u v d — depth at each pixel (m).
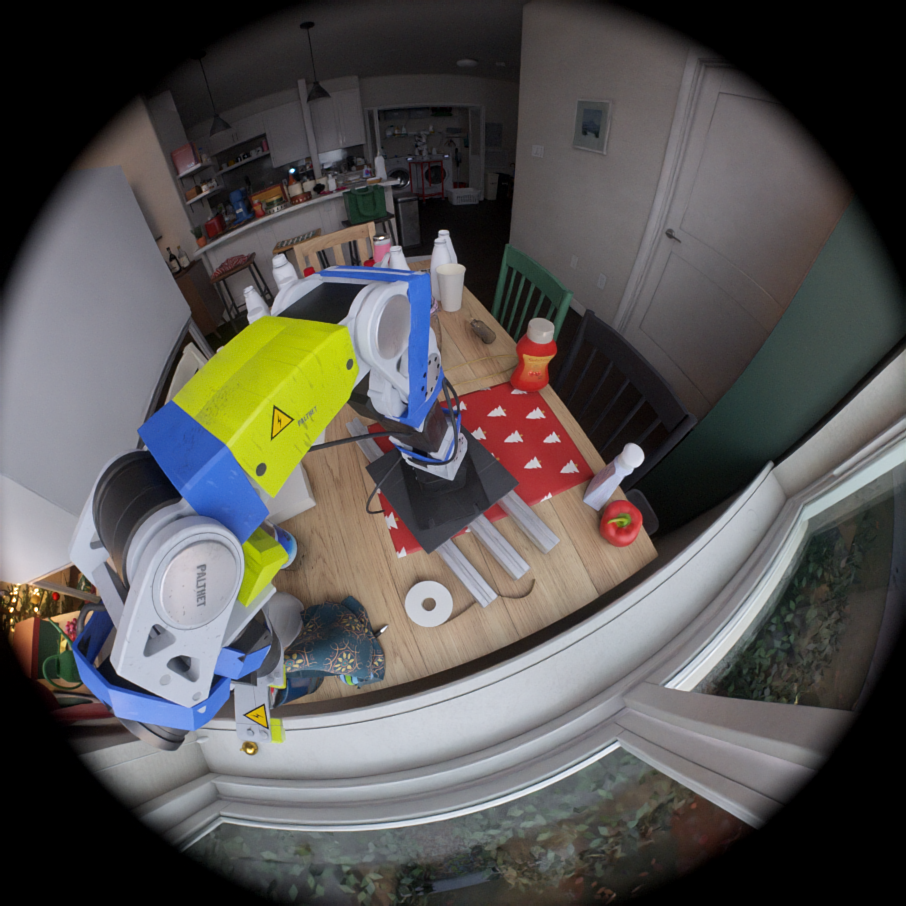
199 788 0.138
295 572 0.479
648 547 0.489
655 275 1.341
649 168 0.865
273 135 1.962
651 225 1.110
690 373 1.414
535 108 1.149
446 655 0.413
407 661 0.407
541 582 0.471
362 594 0.464
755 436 0.575
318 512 0.540
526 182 1.831
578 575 0.473
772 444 0.517
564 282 2.115
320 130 2.225
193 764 0.179
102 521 0.055
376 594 0.465
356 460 0.598
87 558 0.057
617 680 0.332
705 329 1.186
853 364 0.209
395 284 0.141
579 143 1.119
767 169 0.339
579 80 0.697
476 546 0.507
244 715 0.125
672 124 0.535
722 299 0.990
